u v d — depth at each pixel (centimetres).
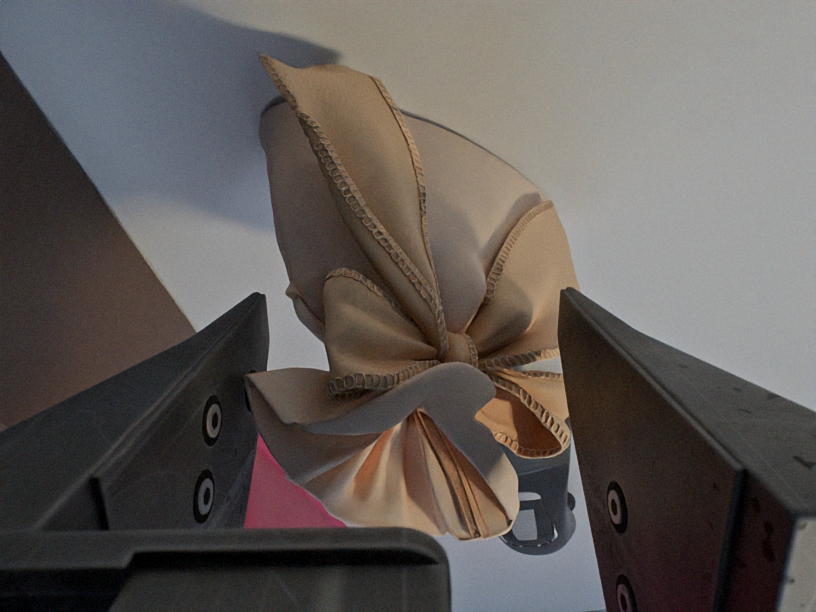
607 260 20.9
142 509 8.0
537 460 25.1
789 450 7.1
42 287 16.6
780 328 23.5
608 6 14.0
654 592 9.1
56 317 17.1
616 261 20.9
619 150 17.2
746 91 15.6
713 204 18.7
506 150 17.4
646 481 9.2
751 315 23.0
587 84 15.6
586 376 11.7
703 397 8.4
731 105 15.9
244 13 14.5
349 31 14.8
